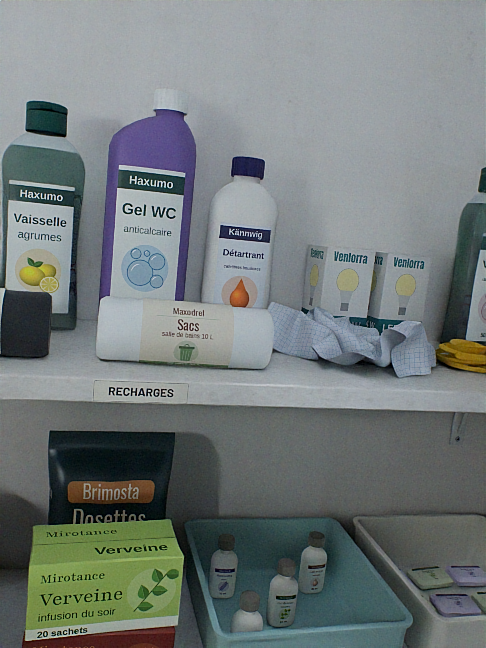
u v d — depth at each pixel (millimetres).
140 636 530
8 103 630
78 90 644
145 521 585
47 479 714
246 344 498
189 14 656
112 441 642
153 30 650
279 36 683
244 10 669
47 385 437
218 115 683
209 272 624
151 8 646
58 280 582
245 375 500
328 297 685
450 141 756
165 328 484
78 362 485
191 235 701
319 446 792
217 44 668
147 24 648
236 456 766
